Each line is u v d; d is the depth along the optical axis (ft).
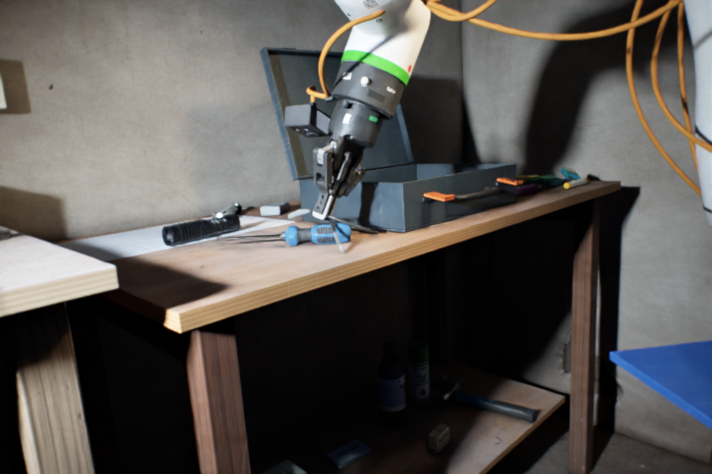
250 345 4.333
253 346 4.355
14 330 1.497
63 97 3.190
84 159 3.305
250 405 4.390
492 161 5.963
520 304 6.048
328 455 4.274
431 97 5.667
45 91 3.120
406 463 4.164
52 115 3.158
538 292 5.858
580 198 3.861
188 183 3.809
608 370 5.460
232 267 2.279
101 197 3.399
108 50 3.345
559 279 5.657
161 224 3.617
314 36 4.481
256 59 4.107
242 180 4.122
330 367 5.006
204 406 1.978
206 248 2.716
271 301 1.977
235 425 2.060
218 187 3.981
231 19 3.922
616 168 5.043
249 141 4.131
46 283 1.436
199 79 3.792
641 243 5.007
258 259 2.398
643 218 4.956
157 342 2.288
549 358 5.913
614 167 5.054
